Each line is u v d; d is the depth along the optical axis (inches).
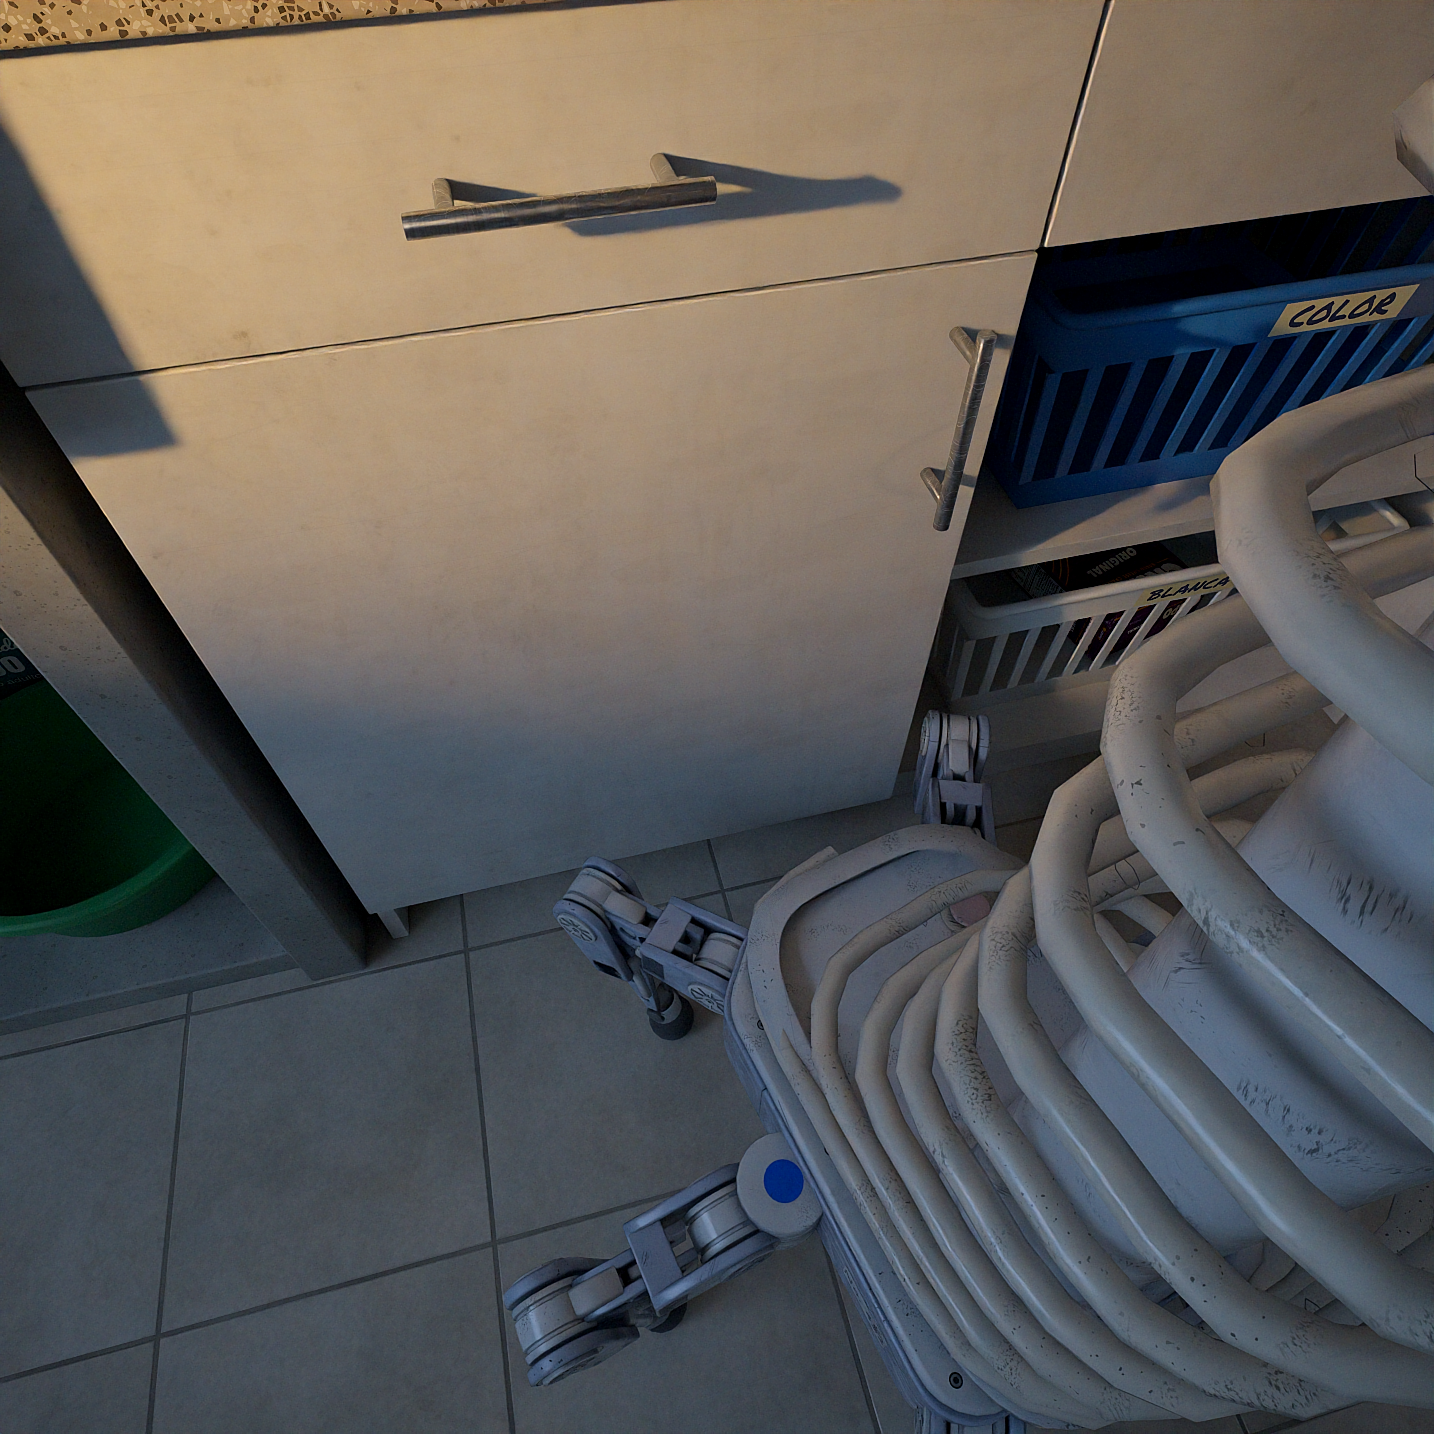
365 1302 33.46
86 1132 37.07
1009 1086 27.20
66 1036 39.42
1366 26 20.24
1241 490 7.63
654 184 17.69
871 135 19.45
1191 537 50.91
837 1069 24.17
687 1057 38.69
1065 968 10.98
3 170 16.31
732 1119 37.18
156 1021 39.79
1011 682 42.53
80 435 20.22
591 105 17.76
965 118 19.66
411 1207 35.33
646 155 18.68
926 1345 23.37
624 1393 31.78
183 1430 31.26
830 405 24.46
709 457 24.79
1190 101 20.56
